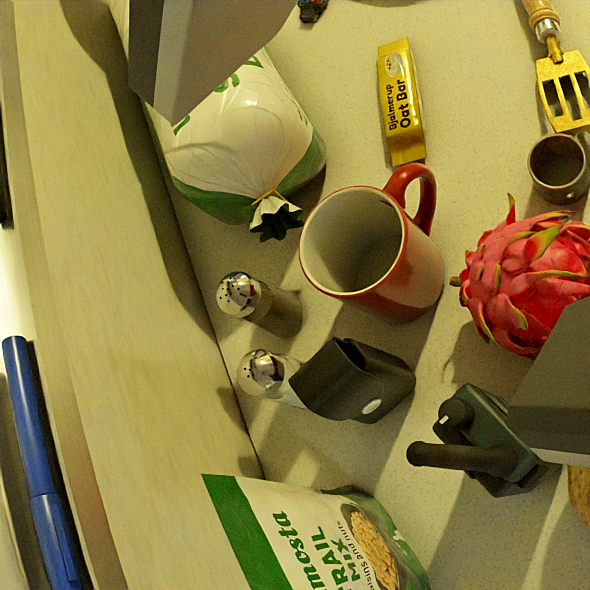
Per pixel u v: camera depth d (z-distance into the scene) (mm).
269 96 513
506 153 516
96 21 761
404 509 482
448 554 456
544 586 415
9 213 372
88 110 625
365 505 451
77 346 434
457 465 247
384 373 448
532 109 514
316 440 532
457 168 534
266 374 471
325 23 642
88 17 746
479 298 424
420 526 472
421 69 574
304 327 564
